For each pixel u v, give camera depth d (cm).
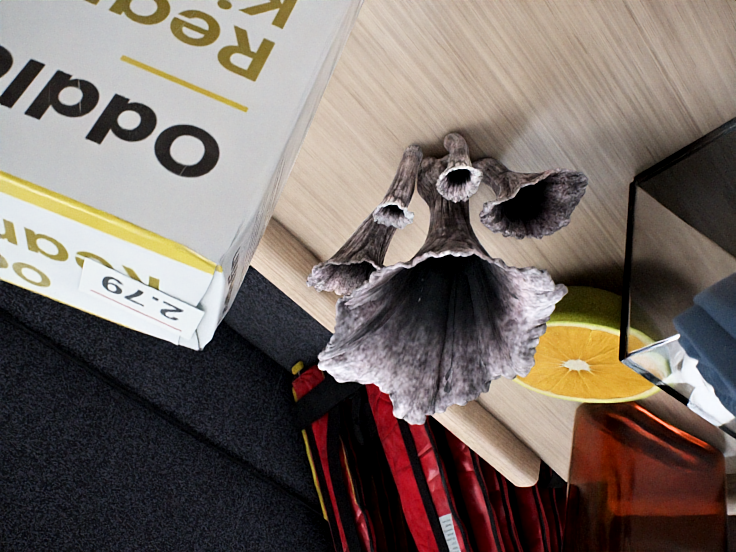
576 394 34.7
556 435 44.7
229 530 98.4
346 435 95.3
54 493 83.0
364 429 89.7
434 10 23.7
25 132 11.0
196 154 11.7
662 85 23.7
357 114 28.2
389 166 30.0
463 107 26.6
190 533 94.0
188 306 12.2
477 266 25.7
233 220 11.4
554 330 30.3
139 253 11.3
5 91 11.3
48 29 12.2
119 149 11.4
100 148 11.3
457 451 80.9
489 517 77.0
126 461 89.6
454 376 25.4
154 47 12.6
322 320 37.6
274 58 13.4
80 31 12.3
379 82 26.7
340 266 28.2
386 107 27.5
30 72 11.6
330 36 14.2
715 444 40.7
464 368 25.3
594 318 29.3
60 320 87.2
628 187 27.5
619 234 29.6
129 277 12.0
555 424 43.7
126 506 88.6
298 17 14.1
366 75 26.6
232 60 13.0
